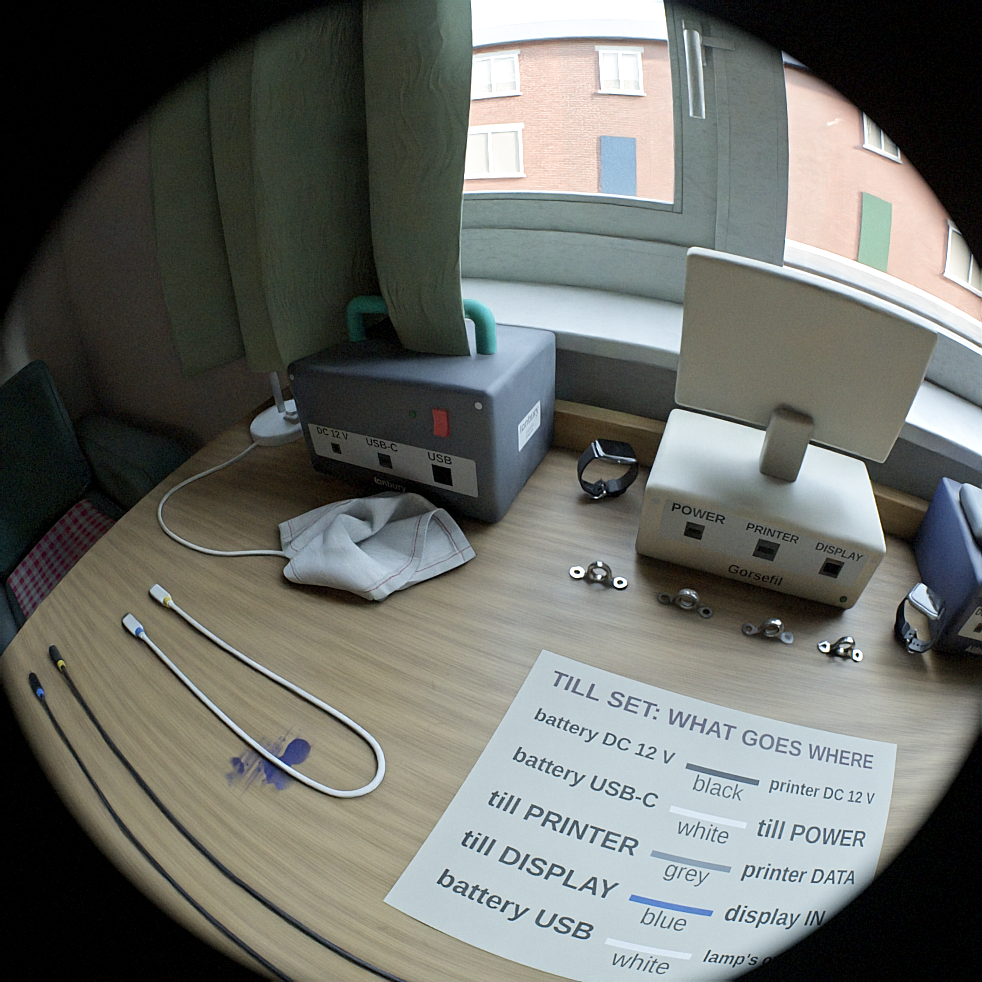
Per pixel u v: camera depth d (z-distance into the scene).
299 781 0.230
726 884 0.168
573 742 0.251
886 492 0.345
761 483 0.313
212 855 0.178
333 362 0.376
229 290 0.466
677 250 0.477
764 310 0.247
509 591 0.343
